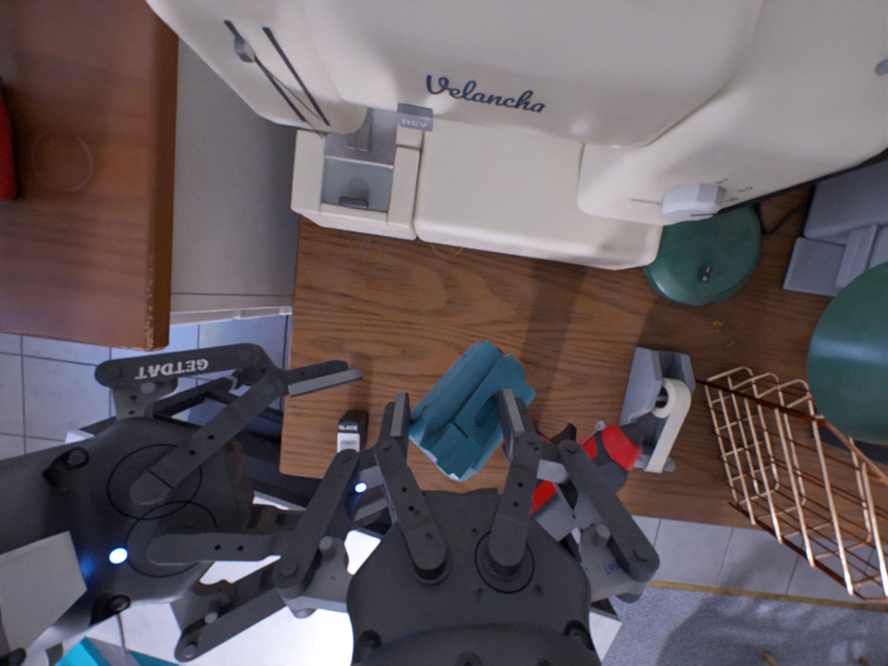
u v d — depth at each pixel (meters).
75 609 0.116
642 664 1.395
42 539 0.110
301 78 0.178
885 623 1.394
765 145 0.172
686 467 0.473
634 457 0.276
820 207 0.404
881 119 0.159
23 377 1.173
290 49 0.156
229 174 0.352
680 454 0.470
